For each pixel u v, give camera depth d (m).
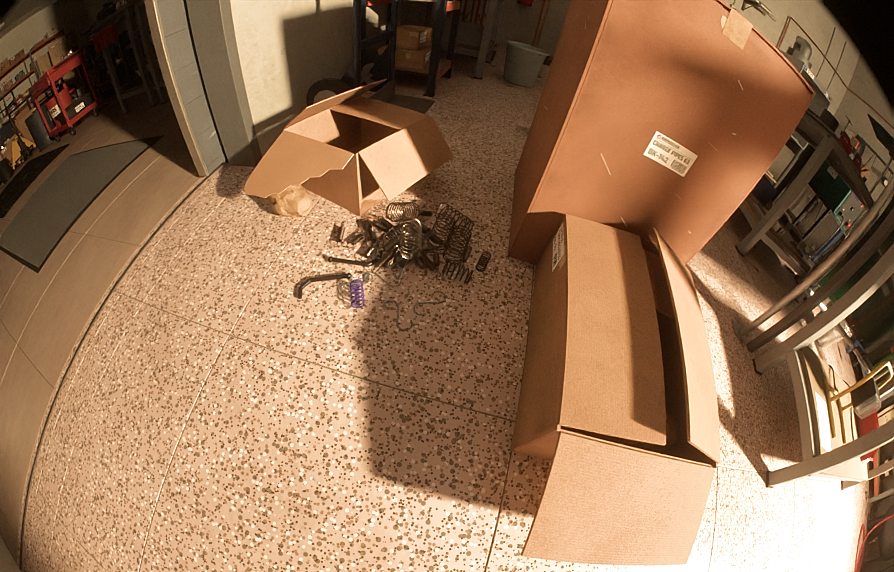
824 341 0.802
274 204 0.709
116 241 0.692
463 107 1.186
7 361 0.447
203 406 0.512
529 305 0.680
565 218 0.569
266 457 0.487
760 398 0.627
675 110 0.312
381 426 0.534
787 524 0.424
